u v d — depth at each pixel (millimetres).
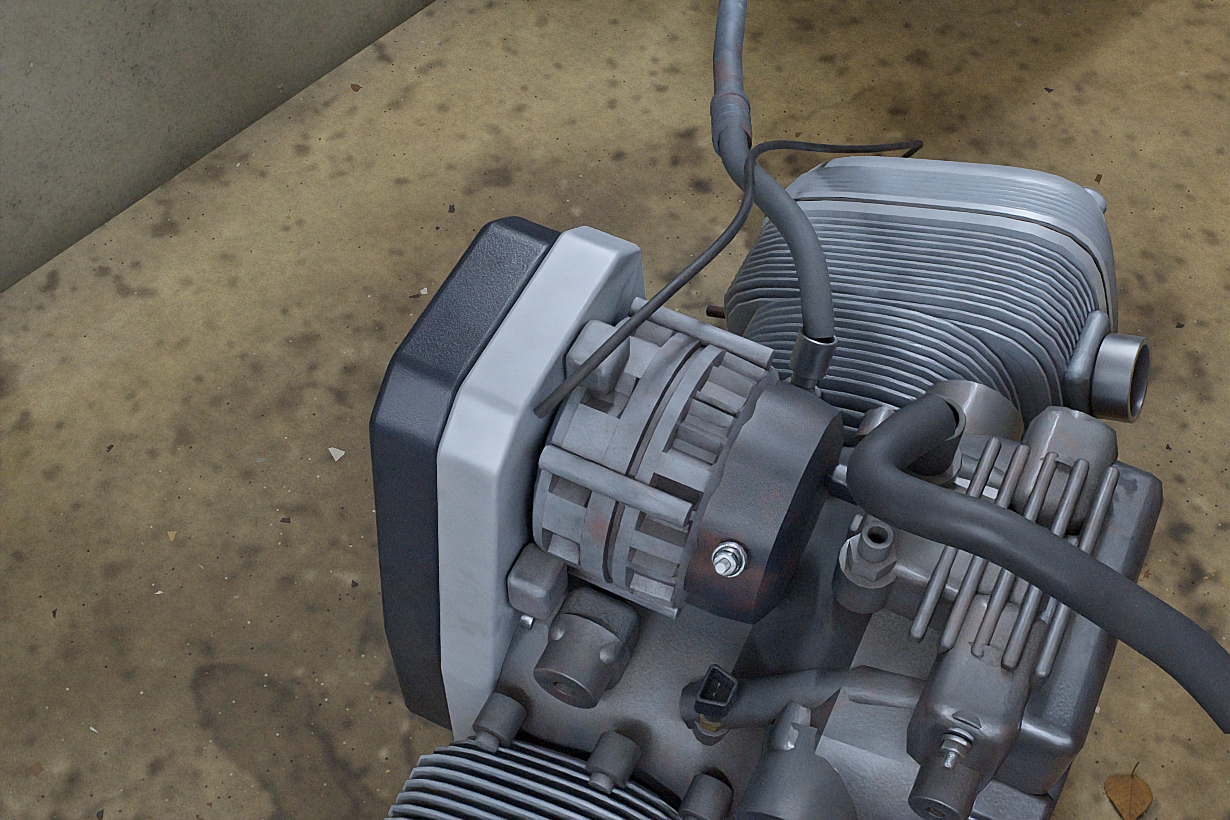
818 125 1382
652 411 665
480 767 742
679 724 740
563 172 1348
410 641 793
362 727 1057
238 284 1276
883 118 1387
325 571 1125
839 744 662
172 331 1248
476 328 677
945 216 925
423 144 1366
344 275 1282
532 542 724
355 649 1090
